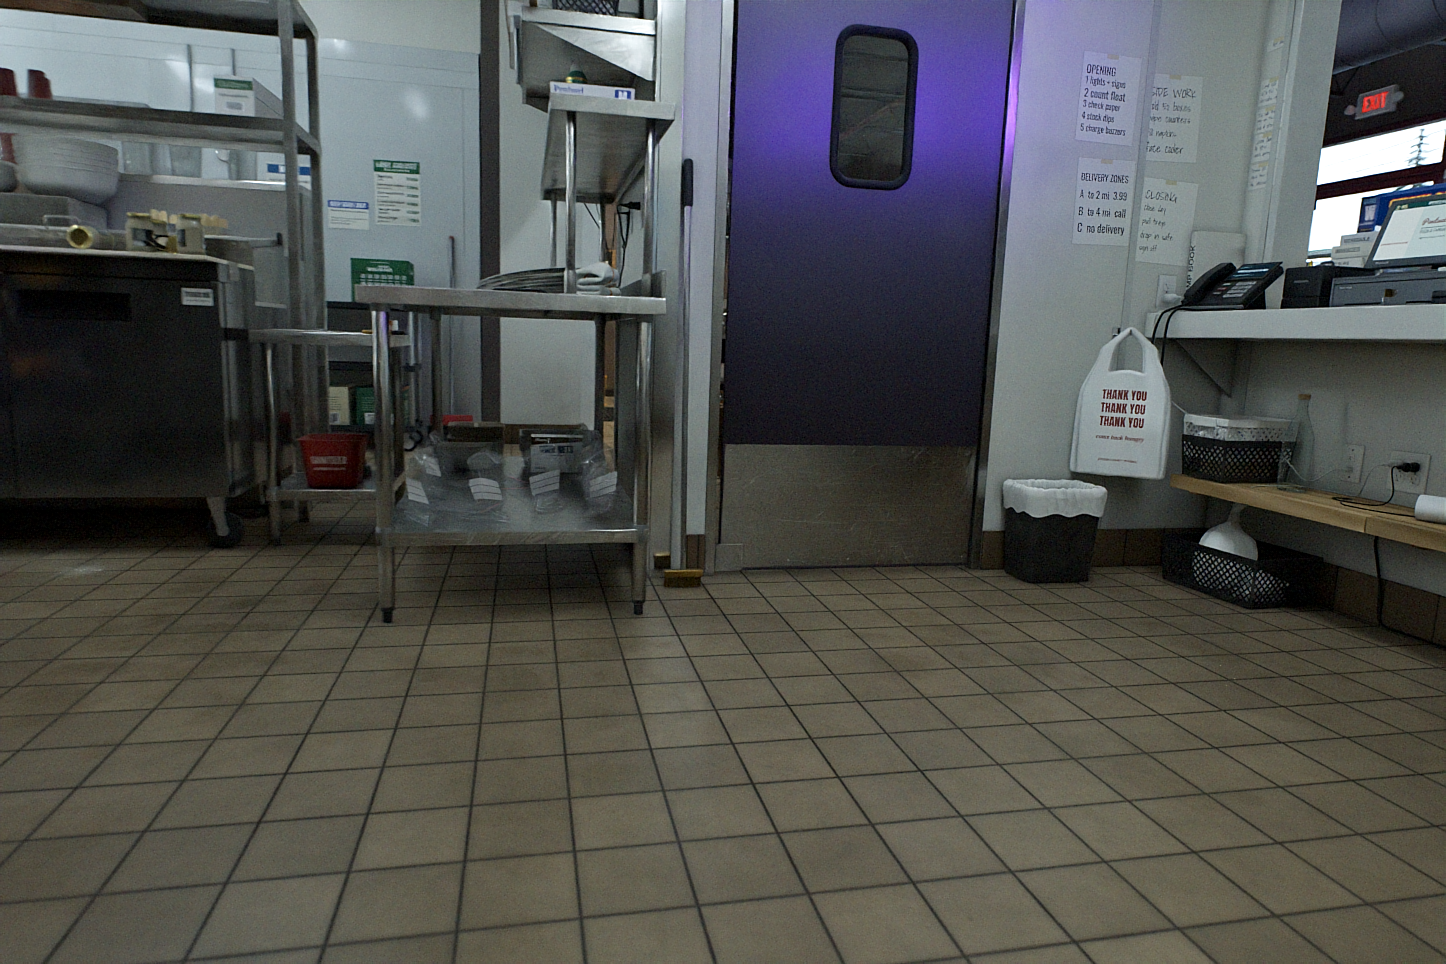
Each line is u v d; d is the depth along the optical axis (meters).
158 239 2.914
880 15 2.758
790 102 2.739
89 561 2.808
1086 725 1.848
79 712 1.737
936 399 3.004
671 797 1.497
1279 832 1.457
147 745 1.612
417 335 5.832
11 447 2.746
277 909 1.175
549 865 1.294
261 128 3.222
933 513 3.068
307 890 1.216
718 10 2.637
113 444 2.807
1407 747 1.798
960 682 2.060
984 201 2.929
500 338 6.012
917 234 2.897
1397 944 1.187
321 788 1.485
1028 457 3.099
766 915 1.199
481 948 1.115
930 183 2.879
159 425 2.827
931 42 2.806
